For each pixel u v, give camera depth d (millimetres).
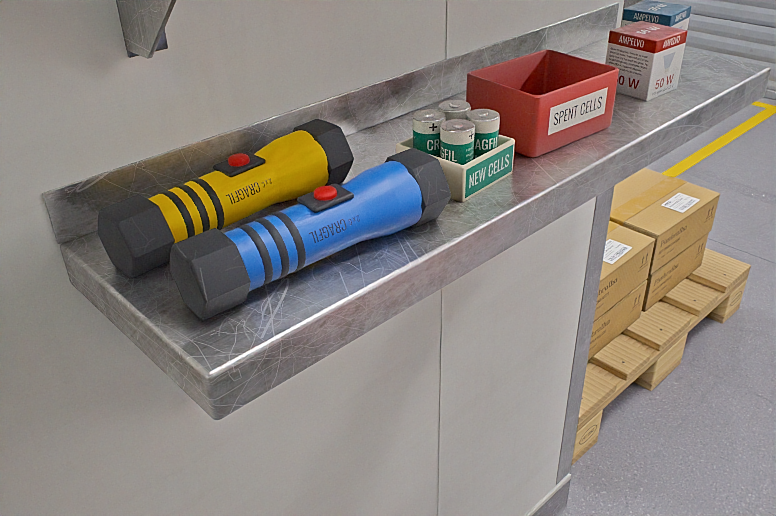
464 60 744
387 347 841
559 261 1059
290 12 581
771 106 3293
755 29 3319
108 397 596
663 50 706
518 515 1314
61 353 551
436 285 508
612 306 1611
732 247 2286
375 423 883
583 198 611
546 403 1216
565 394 1258
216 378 396
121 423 615
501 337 1022
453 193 554
